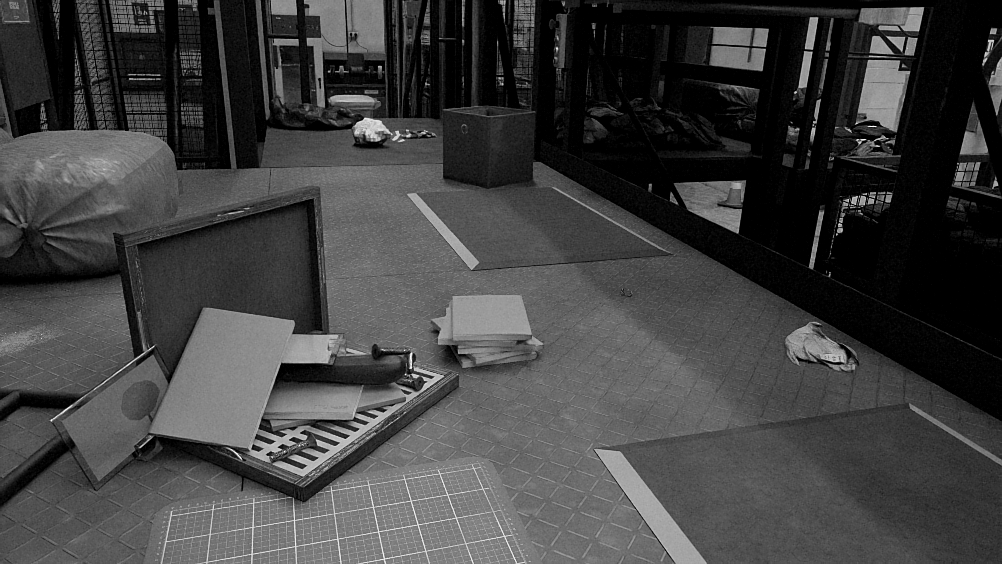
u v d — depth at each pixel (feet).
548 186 9.358
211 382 3.432
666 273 6.150
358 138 11.770
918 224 4.441
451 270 6.053
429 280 5.801
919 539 2.925
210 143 12.716
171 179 6.562
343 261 6.192
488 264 6.154
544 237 6.952
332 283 5.667
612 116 13.442
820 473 3.345
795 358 4.552
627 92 19.242
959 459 3.492
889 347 4.660
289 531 2.900
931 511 3.101
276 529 2.909
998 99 12.964
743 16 10.051
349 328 4.849
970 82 4.181
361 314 5.086
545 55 10.743
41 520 2.929
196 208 7.743
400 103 23.573
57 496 3.077
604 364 4.447
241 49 9.545
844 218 10.896
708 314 5.286
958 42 4.063
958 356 4.169
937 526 3.005
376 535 2.893
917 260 4.542
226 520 2.952
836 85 10.001
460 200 8.304
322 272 4.344
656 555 2.843
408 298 5.409
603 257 6.469
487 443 3.567
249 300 3.947
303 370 3.712
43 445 3.304
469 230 7.107
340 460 3.246
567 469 3.378
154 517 2.956
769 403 4.041
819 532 2.947
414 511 3.043
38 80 8.189
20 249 5.201
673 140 12.467
